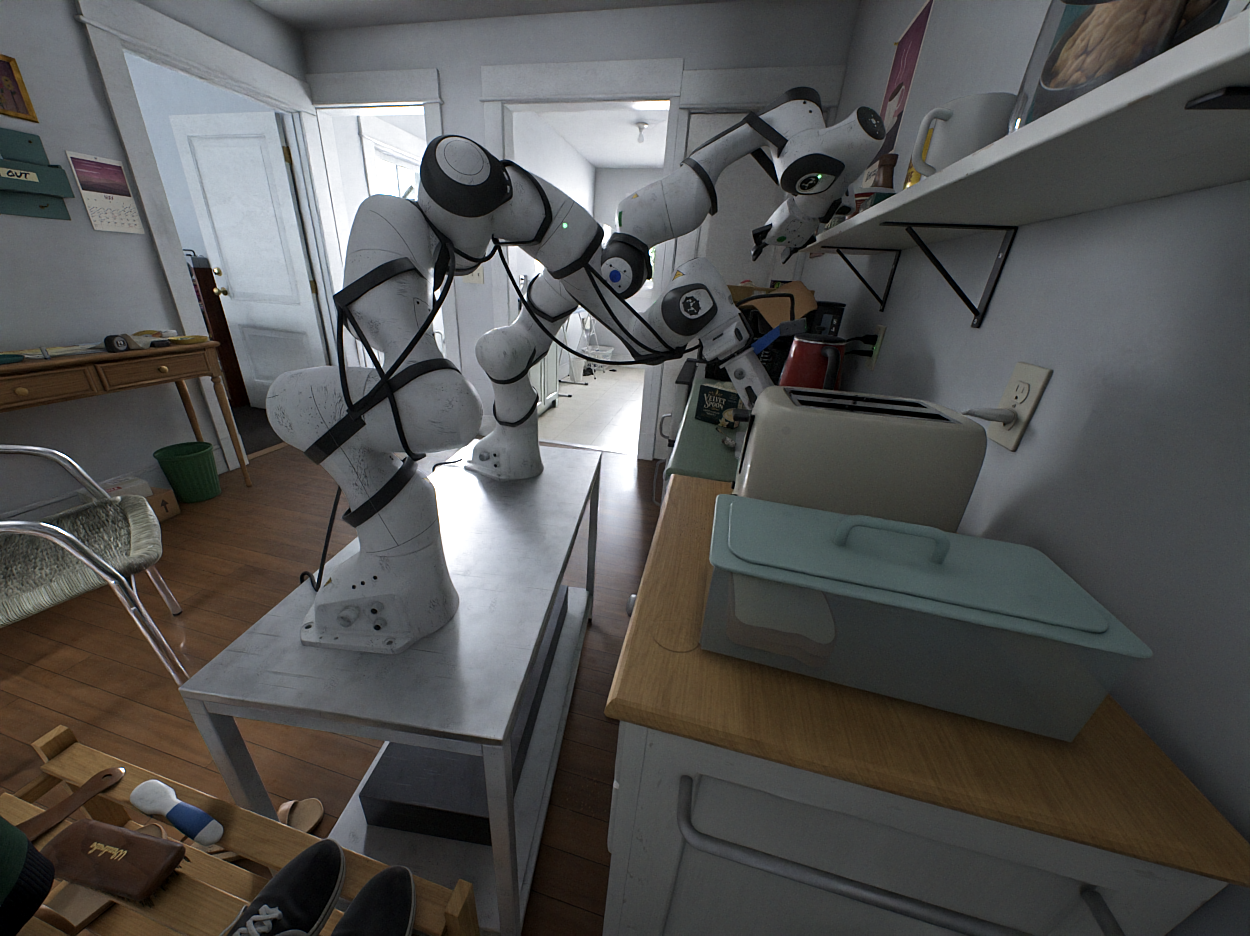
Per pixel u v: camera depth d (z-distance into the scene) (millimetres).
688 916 485
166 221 2127
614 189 5562
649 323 775
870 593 340
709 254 2559
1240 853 278
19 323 1736
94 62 1824
